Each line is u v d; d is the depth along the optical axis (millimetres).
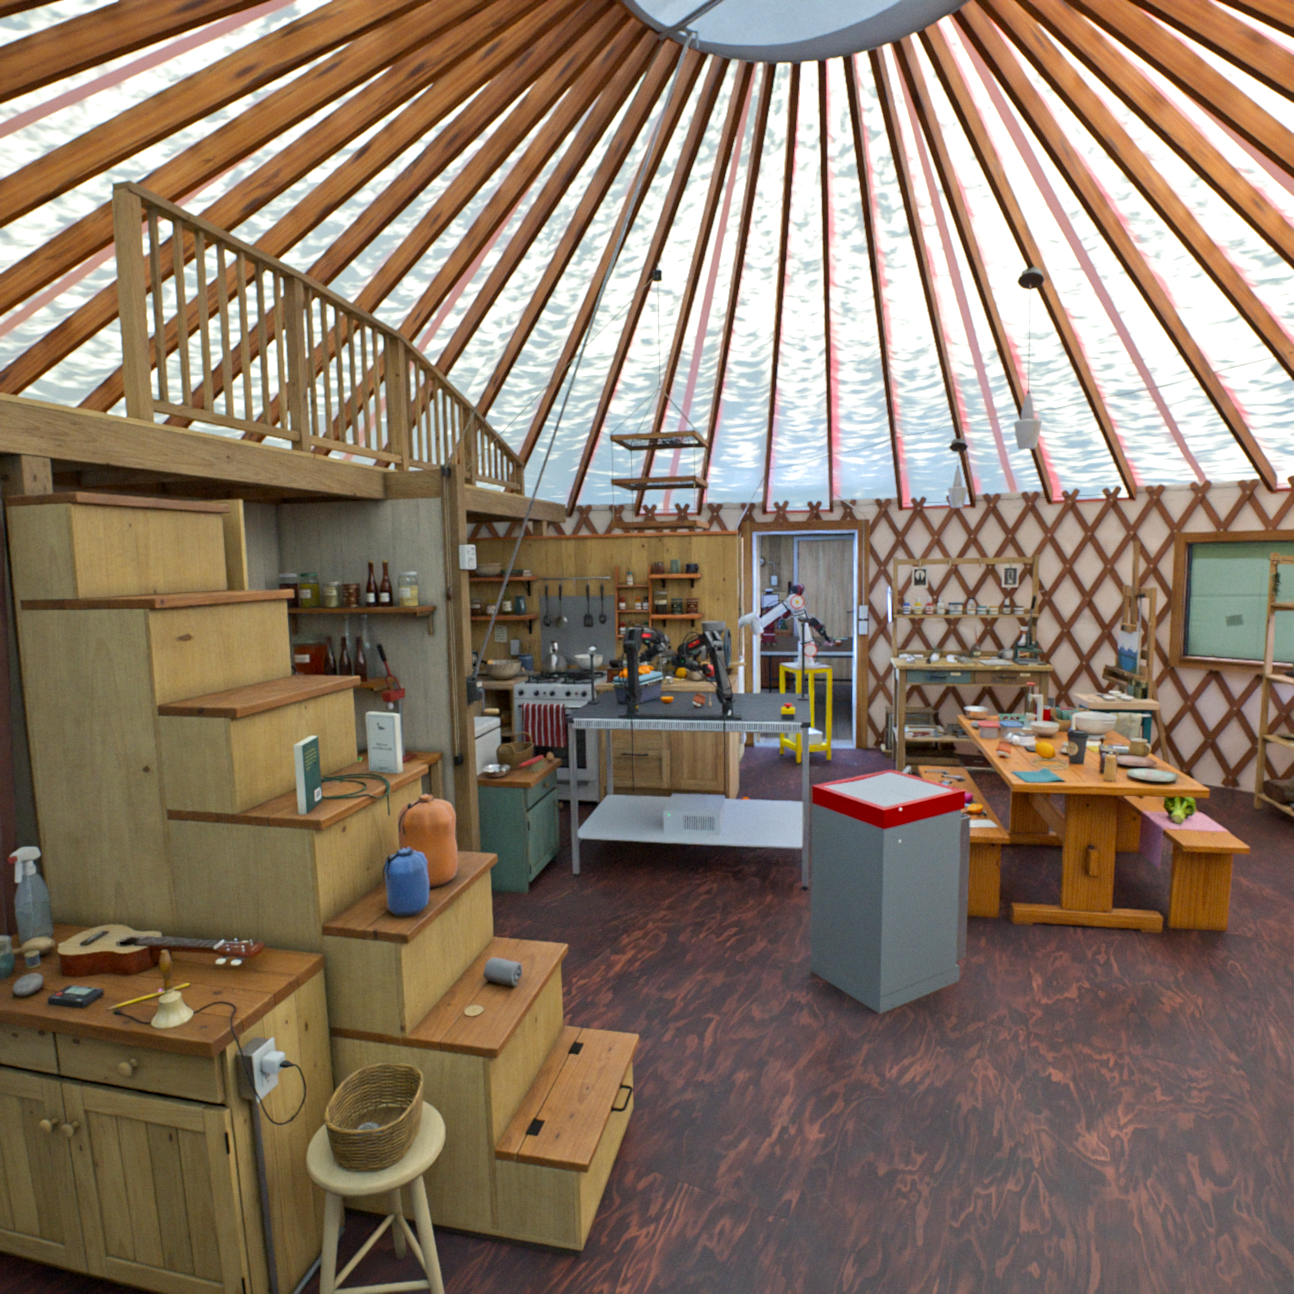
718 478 6970
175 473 2756
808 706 4623
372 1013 2058
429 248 3861
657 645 4575
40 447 2254
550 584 6335
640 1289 1923
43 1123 1789
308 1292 1919
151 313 3703
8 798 2266
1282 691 5612
